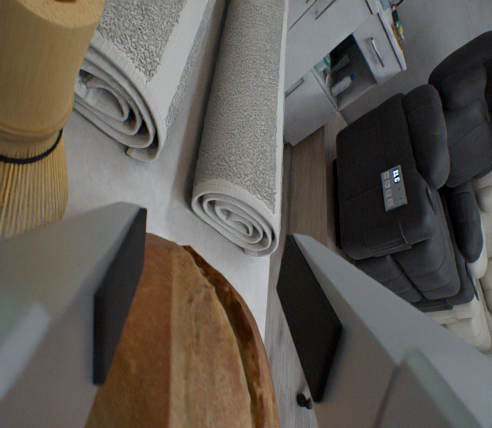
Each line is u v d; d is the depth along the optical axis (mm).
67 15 57
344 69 1986
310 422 1631
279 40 299
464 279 1646
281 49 303
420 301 1782
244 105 227
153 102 155
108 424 85
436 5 1805
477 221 1741
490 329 2155
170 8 184
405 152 1430
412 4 1823
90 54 138
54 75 66
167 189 201
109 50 138
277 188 225
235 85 234
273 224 205
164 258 121
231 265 228
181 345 98
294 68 1618
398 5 1773
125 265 53
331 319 50
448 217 1834
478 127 1534
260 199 198
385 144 1536
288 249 76
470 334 1912
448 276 1498
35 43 57
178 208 204
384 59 1586
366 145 1632
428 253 1376
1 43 58
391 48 1540
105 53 136
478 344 2004
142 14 160
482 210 2022
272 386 125
